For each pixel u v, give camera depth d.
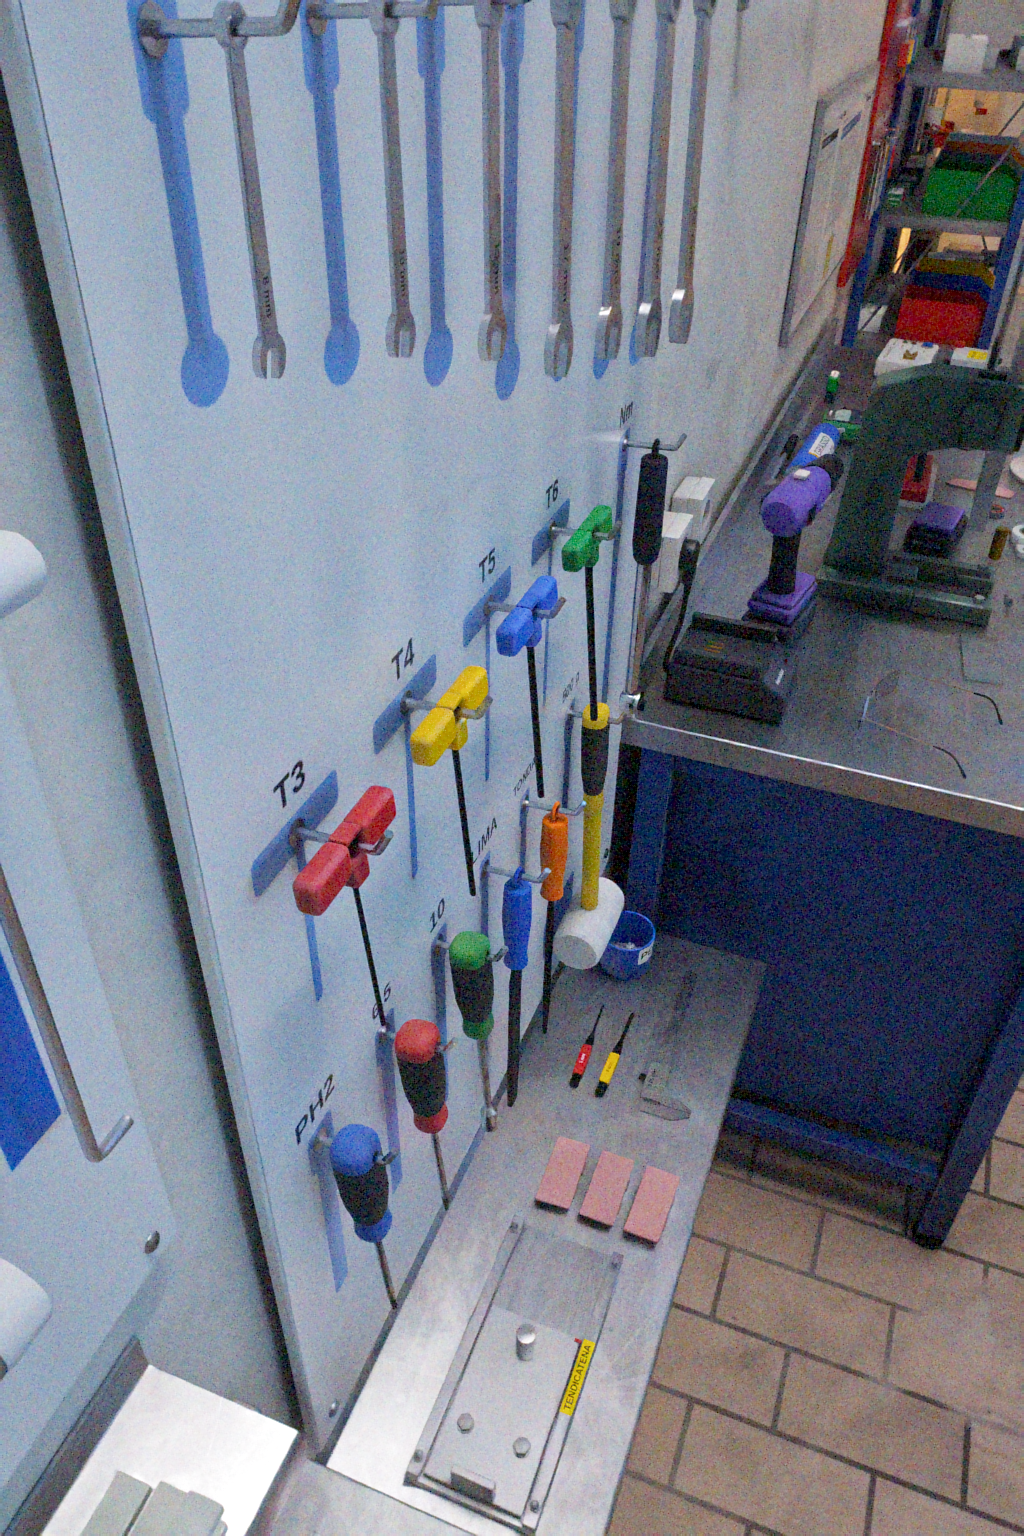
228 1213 0.683
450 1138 1.051
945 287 3.102
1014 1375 1.643
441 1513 0.958
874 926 1.523
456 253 0.616
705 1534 1.472
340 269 0.507
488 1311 1.088
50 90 0.331
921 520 1.761
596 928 1.215
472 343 0.665
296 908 0.620
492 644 0.829
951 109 4.519
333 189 0.486
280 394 0.485
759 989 1.441
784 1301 1.724
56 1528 0.559
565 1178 1.199
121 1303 0.561
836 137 1.964
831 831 1.460
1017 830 1.283
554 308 0.684
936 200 2.839
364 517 0.586
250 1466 0.583
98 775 0.464
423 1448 0.980
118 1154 0.525
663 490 1.060
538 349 0.774
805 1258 1.780
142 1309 0.609
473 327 0.661
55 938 0.443
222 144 0.410
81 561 0.424
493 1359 1.044
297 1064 0.672
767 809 1.477
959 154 3.039
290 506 0.514
